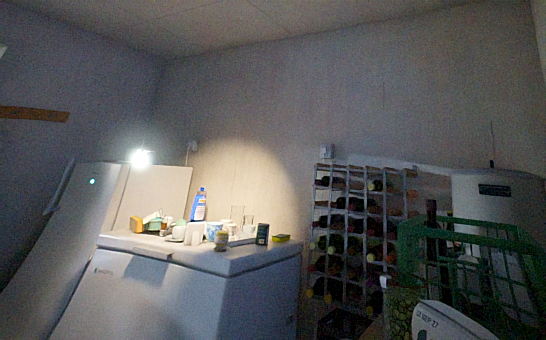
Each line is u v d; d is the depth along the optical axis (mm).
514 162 1570
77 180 2216
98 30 2692
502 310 804
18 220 2342
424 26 2026
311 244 1606
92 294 1653
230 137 2523
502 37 1782
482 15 1874
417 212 1680
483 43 1820
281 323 1580
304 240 1956
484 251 1195
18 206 2337
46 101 2447
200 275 1385
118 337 1488
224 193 2371
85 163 2246
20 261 2367
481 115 1706
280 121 2335
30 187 2371
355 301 1713
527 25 1741
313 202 1748
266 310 1491
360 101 2071
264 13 2204
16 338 1895
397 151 1854
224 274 1331
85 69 2670
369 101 2040
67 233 2056
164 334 1380
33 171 2380
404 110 1912
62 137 2505
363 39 2215
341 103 2135
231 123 2568
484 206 1232
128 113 2943
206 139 2645
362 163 1932
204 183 2498
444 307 500
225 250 1469
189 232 1550
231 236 1656
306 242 1946
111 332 1516
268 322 1497
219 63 2881
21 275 2083
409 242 969
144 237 1670
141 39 2820
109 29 2656
